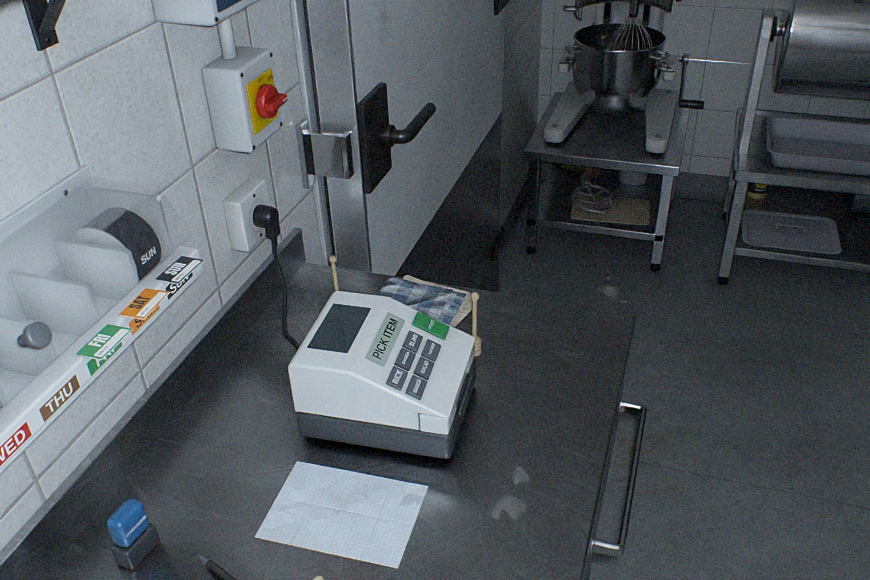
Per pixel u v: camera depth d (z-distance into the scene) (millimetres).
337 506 1008
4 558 873
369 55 1417
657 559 2000
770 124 2889
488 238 2529
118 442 1030
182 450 1096
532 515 988
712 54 3157
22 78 817
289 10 1313
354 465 1064
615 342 1259
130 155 993
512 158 3150
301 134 1394
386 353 1055
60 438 950
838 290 2913
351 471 1055
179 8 972
